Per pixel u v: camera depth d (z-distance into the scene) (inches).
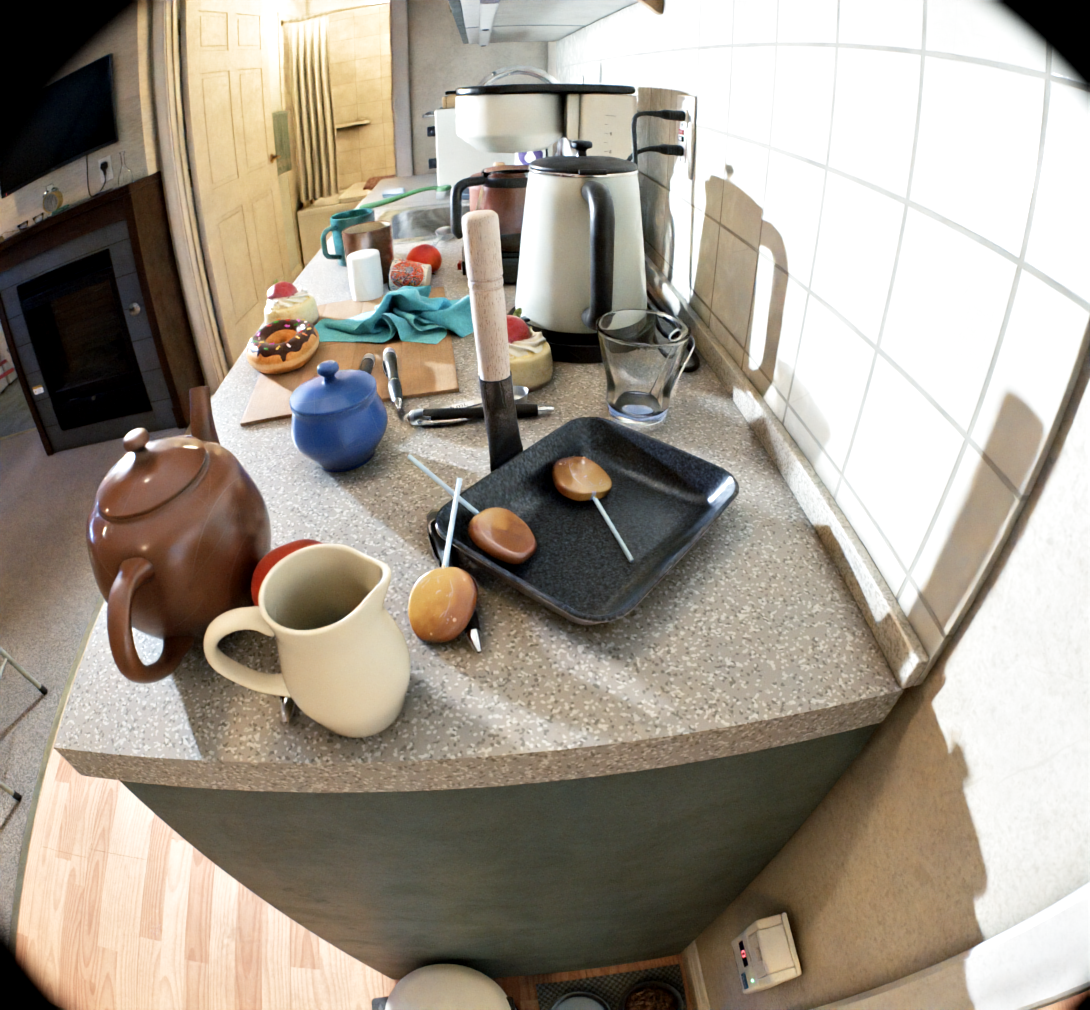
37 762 45.08
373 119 151.24
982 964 9.26
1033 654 10.08
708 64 21.10
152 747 12.55
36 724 48.51
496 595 16.78
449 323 28.77
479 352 16.80
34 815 40.38
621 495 19.92
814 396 18.70
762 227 20.21
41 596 62.86
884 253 13.43
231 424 23.63
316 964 36.49
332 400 19.04
